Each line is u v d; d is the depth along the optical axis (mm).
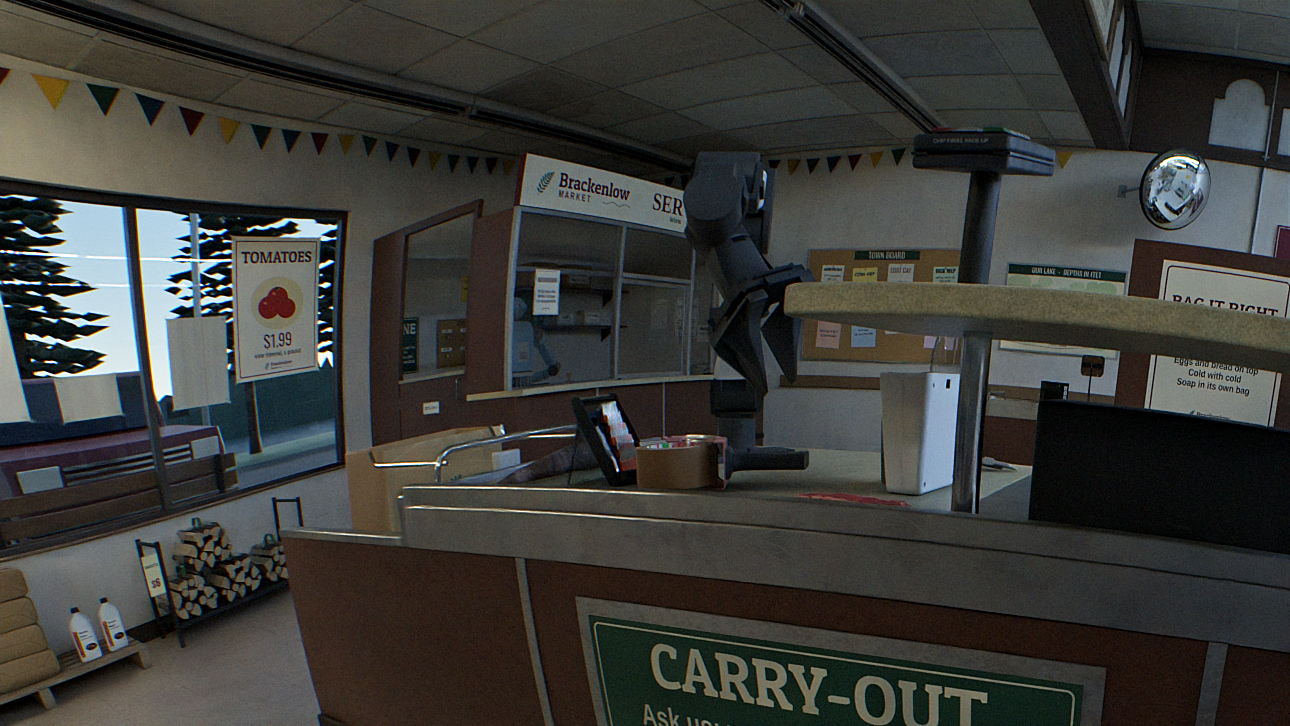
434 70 1546
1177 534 714
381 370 2537
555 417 3003
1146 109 4277
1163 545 624
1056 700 687
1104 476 693
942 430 844
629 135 3347
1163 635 662
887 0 2209
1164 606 646
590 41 1919
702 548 636
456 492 610
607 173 2791
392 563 651
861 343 5008
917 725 704
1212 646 661
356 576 660
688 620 668
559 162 2397
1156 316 450
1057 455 687
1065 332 528
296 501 1976
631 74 2428
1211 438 675
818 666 683
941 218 4639
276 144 1241
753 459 775
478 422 2716
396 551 644
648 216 3291
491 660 703
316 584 667
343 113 1469
